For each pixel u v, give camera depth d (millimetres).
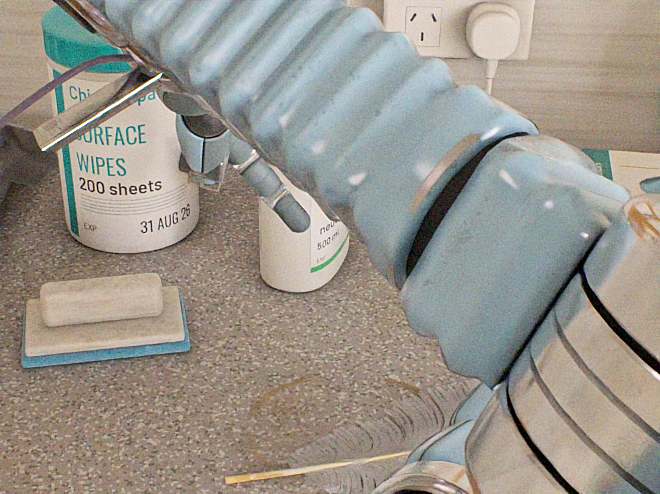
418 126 350
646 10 916
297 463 675
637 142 976
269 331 787
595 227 307
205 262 860
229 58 382
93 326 765
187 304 813
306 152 361
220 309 808
